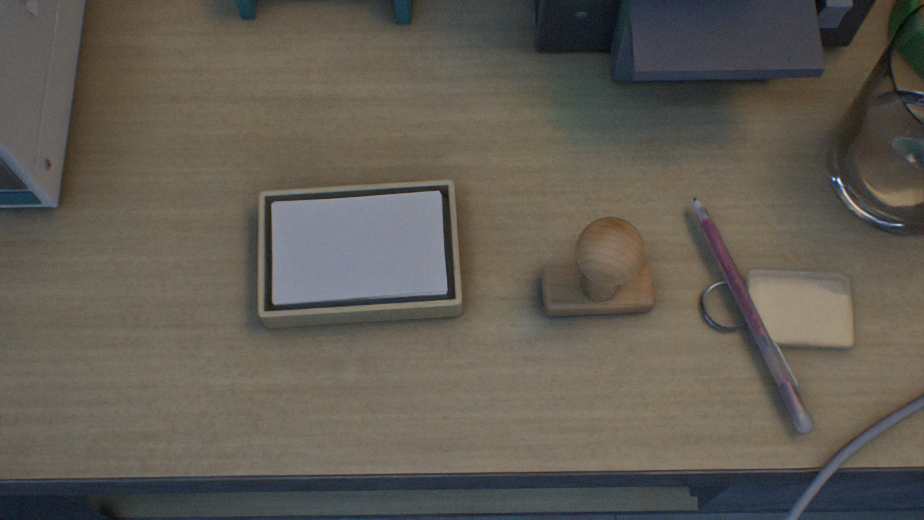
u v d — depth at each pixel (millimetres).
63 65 562
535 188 561
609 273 473
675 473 508
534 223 554
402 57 590
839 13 543
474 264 546
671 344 530
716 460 510
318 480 512
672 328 533
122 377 526
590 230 478
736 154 567
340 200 538
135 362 529
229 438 515
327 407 520
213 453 513
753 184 561
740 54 504
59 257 549
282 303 519
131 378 526
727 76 506
